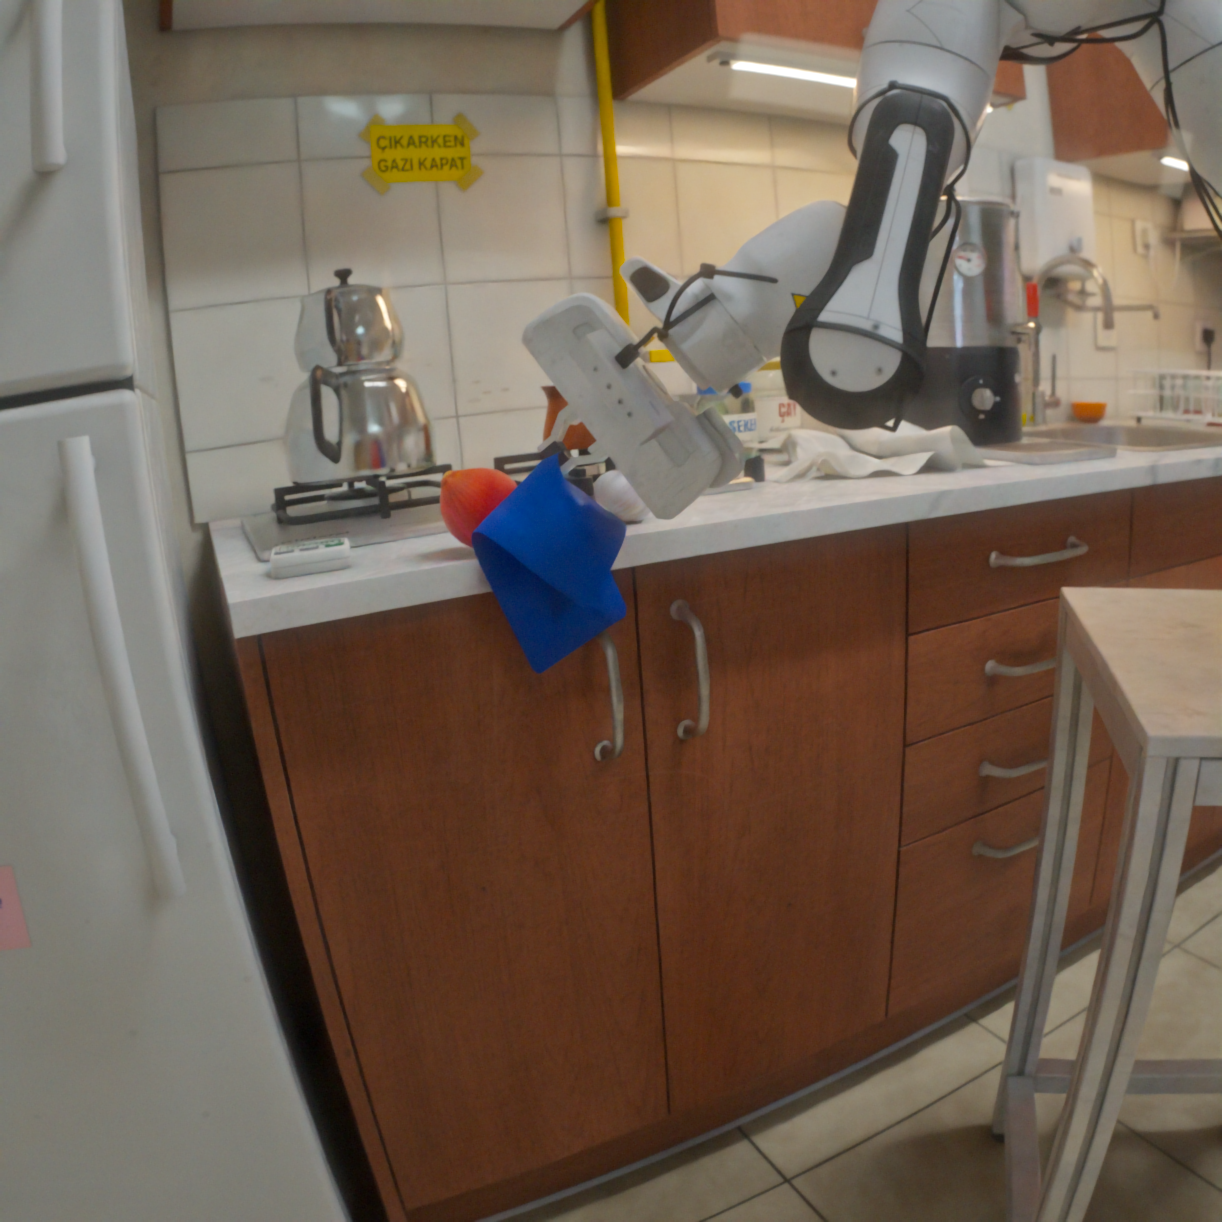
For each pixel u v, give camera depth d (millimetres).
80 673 621
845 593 1006
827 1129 1207
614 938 976
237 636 700
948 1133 1163
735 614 948
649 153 1379
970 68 591
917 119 569
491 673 846
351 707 795
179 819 677
